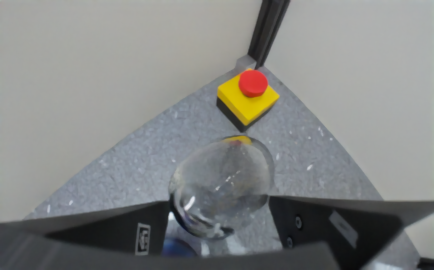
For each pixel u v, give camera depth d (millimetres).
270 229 226
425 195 170
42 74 99
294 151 270
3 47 65
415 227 204
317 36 200
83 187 223
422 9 87
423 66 113
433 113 125
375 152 224
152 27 142
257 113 228
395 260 209
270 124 283
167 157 251
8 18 57
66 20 85
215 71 285
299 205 71
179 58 203
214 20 185
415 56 116
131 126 246
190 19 162
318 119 295
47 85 109
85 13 91
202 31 189
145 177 238
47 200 208
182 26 164
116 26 117
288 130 282
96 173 233
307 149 273
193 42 195
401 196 211
